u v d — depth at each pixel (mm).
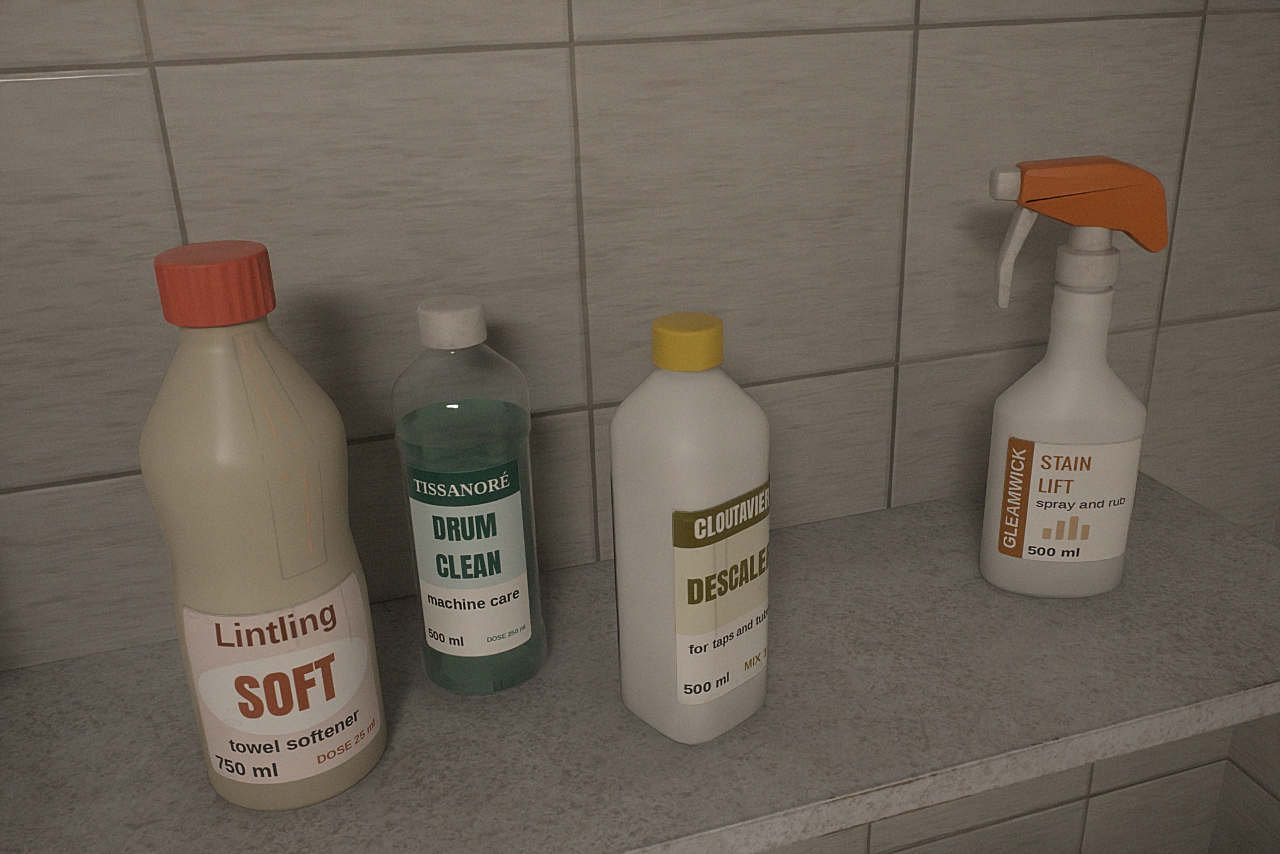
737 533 487
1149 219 558
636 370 647
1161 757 920
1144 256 734
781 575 660
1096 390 585
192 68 521
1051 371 593
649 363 648
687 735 513
